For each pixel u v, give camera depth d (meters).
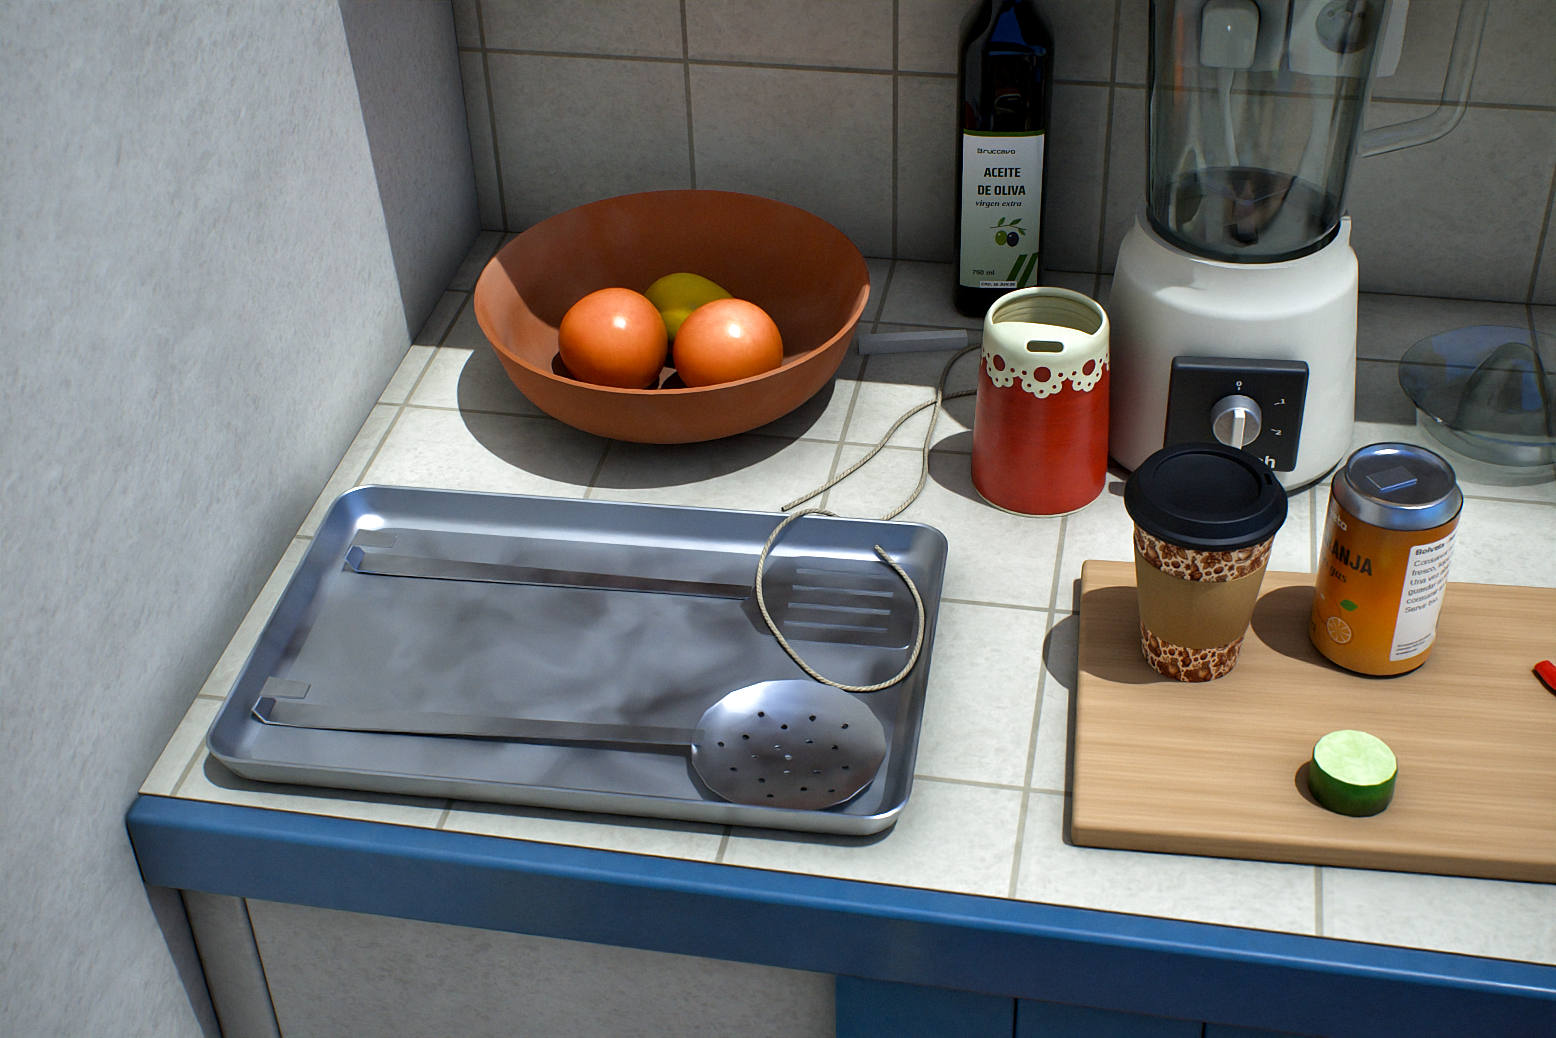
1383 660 1.132
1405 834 1.049
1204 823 1.059
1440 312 1.471
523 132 1.548
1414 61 1.386
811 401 1.407
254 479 1.239
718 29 1.468
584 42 1.494
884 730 1.142
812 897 1.051
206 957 1.217
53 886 1.047
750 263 1.481
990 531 1.287
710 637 1.209
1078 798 1.076
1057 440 1.263
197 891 1.138
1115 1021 1.072
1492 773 1.081
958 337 1.446
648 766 1.125
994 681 1.177
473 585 1.254
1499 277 1.467
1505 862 1.037
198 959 1.223
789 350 1.427
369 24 1.350
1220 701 1.131
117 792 1.105
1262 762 1.093
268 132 1.214
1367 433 1.357
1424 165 1.428
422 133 1.463
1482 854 1.038
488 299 1.386
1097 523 1.290
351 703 1.173
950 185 1.507
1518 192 1.427
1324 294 1.240
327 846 1.094
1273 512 1.079
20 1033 1.028
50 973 1.052
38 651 1.012
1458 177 1.429
